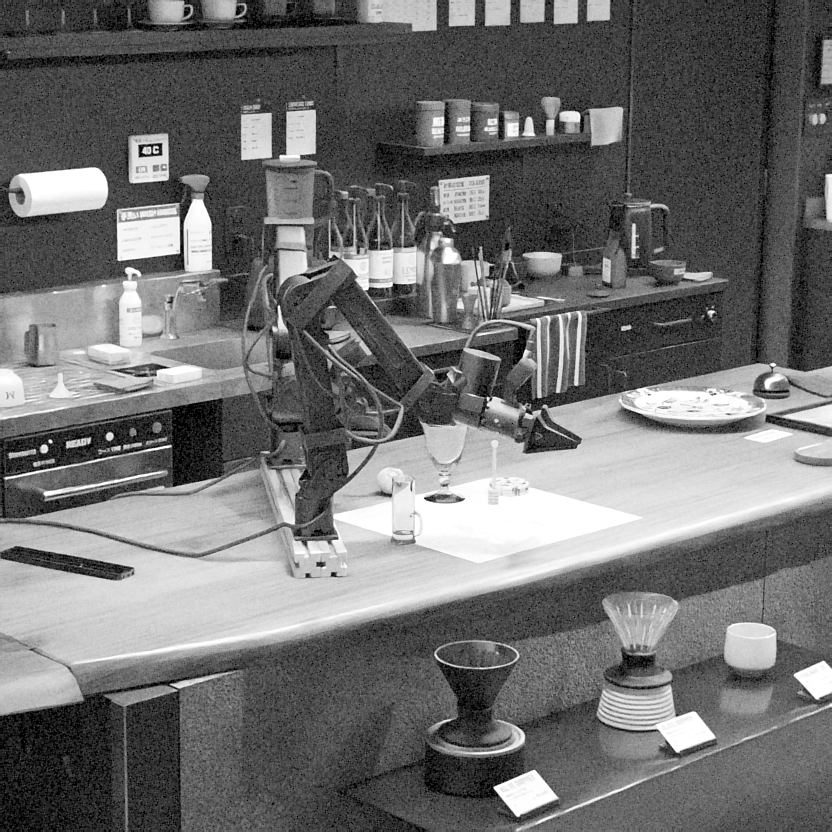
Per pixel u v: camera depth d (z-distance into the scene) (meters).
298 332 3.334
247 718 3.121
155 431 5.130
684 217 8.025
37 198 5.345
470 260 6.545
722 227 7.905
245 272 6.022
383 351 3.389
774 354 7.872
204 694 3.057
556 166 6.827
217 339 5.725
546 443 3.417
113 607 3.218
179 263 5.857
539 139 6.459
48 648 3.037
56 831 3.148
